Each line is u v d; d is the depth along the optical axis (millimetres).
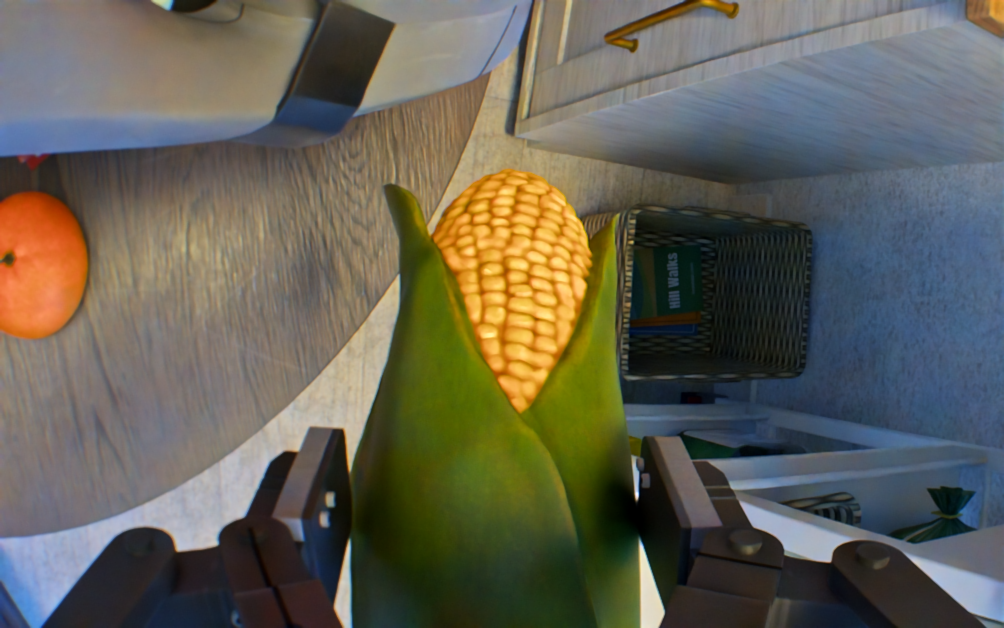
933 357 1029
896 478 851
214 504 828
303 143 203
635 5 852
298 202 426
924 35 554
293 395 430
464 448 141
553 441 150
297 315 430
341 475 139
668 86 764
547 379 155
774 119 853
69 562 684
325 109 190
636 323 1218
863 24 585
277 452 887
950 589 421
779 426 1116
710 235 1293
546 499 141
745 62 682
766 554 123
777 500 747
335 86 188
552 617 134
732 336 1274
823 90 725
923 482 881
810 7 638
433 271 162
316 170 432
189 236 382
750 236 1247
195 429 388
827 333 1165
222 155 392
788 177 1211
